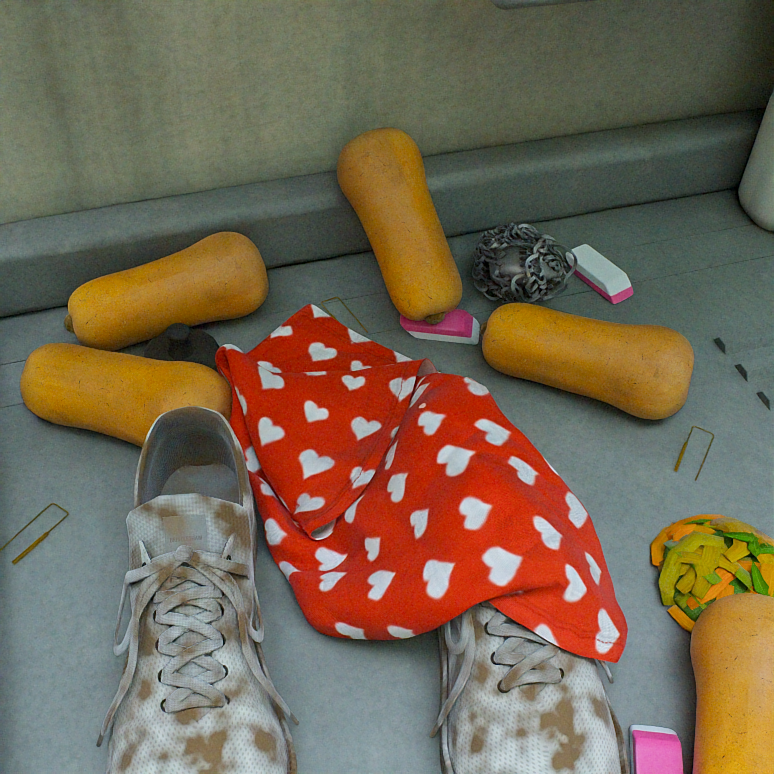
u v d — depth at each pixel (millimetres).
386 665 469
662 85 718
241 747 396
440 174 673
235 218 637
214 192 650
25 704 449
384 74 638
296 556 501
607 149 704
